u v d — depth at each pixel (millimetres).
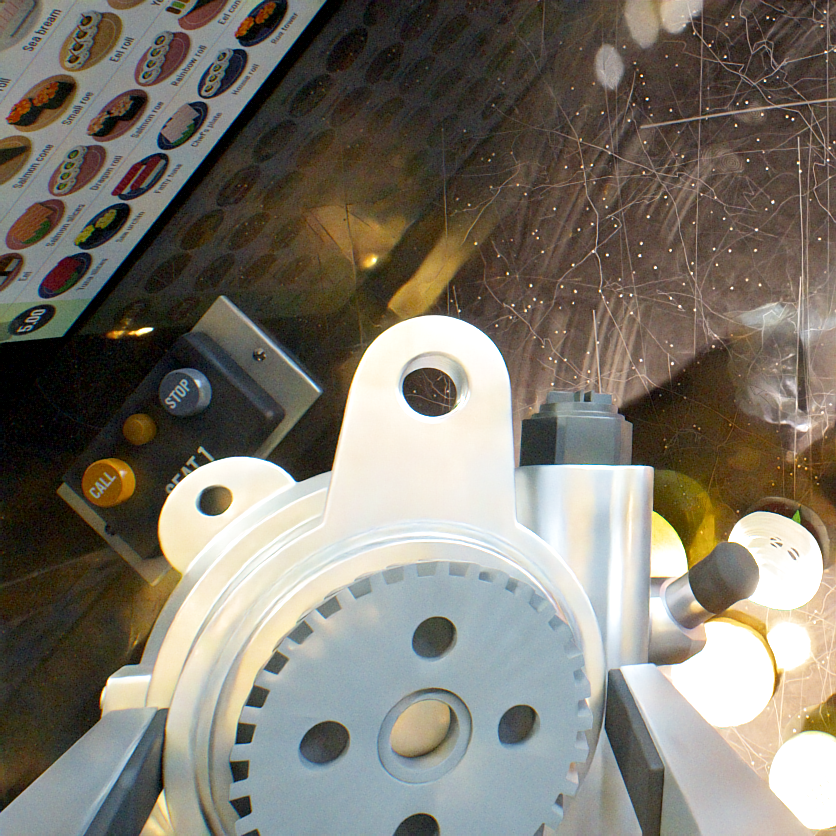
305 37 504
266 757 120
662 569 426
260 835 118
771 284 457
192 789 135
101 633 527
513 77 472
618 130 465
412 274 487
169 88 444
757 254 458
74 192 447
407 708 136
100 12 389
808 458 459
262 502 184
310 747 126
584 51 466
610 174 467
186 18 422
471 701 130
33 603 532
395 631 128
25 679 535
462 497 156
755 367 461
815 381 457
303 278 497
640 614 175
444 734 138
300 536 146
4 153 404
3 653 536
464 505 156
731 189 458
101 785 120
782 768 453
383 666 126
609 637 174
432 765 128
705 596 189
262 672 121
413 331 157
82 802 116
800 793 453
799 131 451
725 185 458
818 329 455
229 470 183
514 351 480
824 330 454
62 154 426
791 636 466
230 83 471
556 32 467
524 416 482
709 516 469
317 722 122
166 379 484
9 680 537
